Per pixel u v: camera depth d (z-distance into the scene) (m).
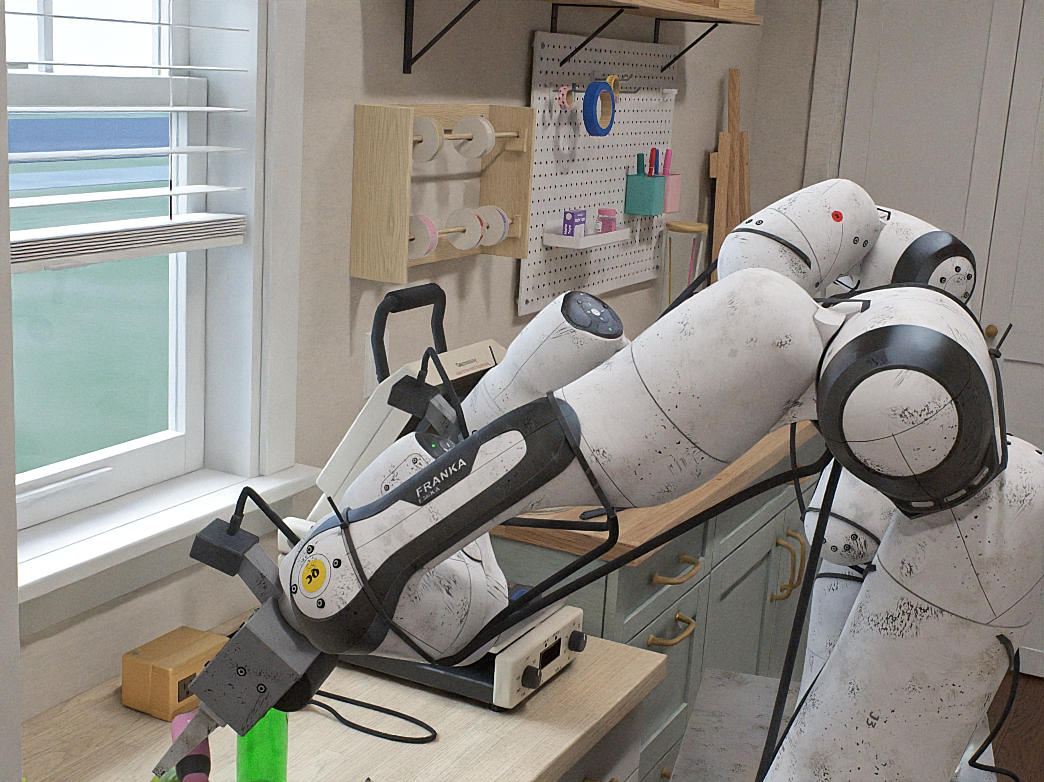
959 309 0.939
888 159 3.943
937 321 0.883
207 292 2.138
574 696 1.980
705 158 3.744
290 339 2.174
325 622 0.985
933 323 0.878
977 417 0.841
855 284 1.615
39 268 1.726
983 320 3.895
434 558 0.974
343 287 2.310
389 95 2.342
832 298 0.961
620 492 0.963
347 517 1.010
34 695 1.823
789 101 3.997
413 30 2.376
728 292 0.932
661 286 3.604
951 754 0.952
